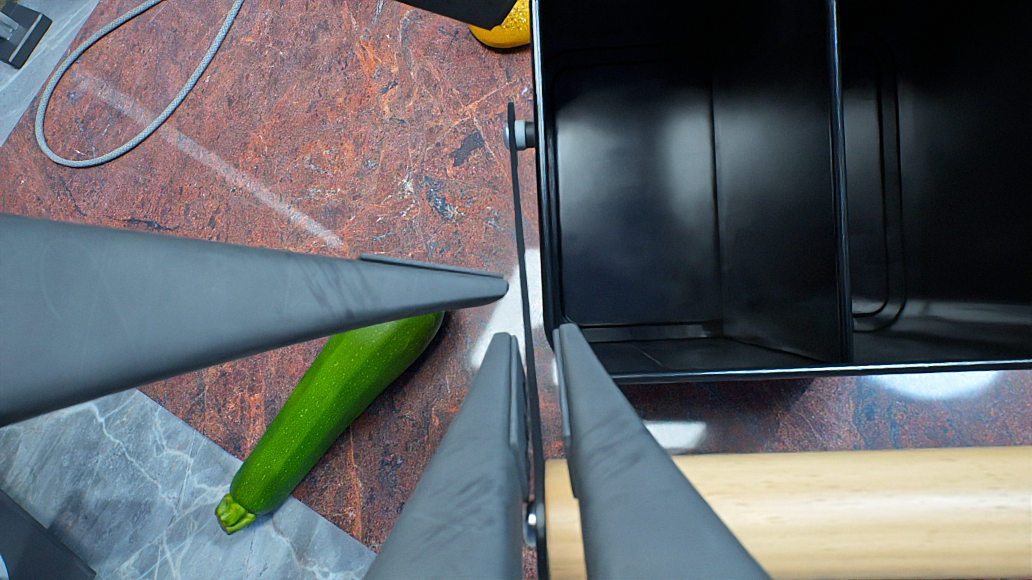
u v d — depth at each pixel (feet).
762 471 0.299
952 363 0.527
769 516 0.283
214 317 0.279
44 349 0.246
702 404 1.074
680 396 1.087
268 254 0.298
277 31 1.591
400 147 1.390
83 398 0.262
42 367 0.246
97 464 1.365
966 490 0.283
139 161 1.583
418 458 1.175
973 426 0.965
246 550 1.220
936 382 0.995
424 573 0.210
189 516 1.272
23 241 0.250
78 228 0.263
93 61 1.739
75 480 1.367
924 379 1.000
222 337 0.280
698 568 0.196
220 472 1.283
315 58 1.531
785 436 1.027
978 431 0.961
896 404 1.000
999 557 0.277
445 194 1.326
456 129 1.366
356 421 1.228
